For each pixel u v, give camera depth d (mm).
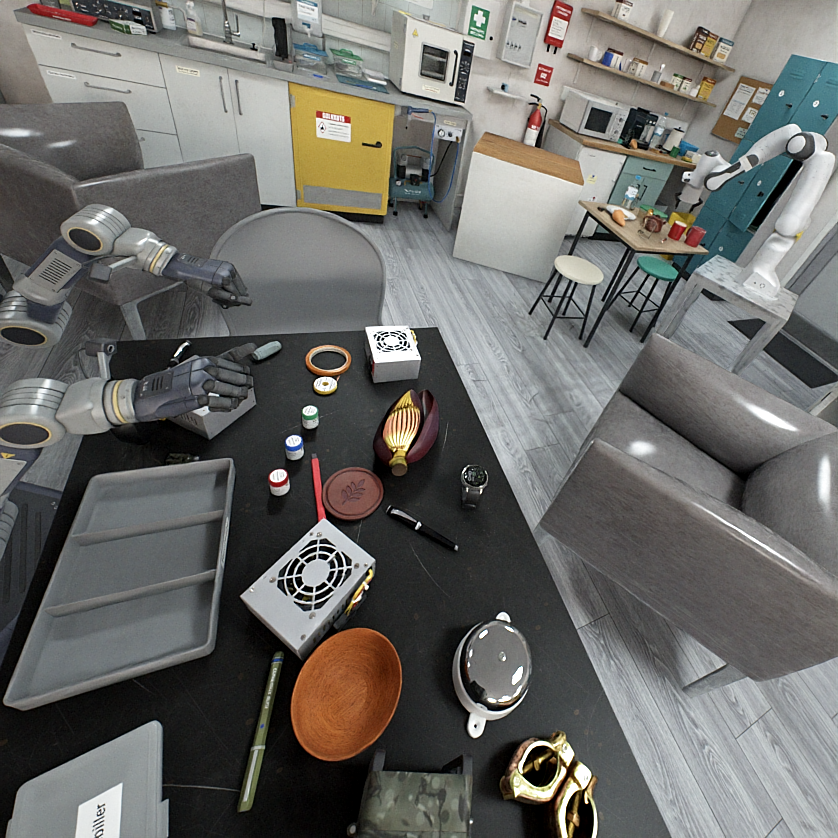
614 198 3825
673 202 4498
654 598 1091
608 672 1236
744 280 2014
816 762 1204
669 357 1419
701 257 3758
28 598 485
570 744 517
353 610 544
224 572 557
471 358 2194
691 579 984
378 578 602
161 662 455
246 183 1719
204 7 2375
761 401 1325
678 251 2245
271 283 1201
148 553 548
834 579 846
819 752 1225
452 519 703
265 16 2472
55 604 479
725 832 1034
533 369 2266
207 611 518
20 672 420
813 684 1373
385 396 873
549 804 450
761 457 1312
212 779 419
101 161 1651
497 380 2115
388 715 460
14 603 826
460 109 2809
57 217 1245
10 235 1372
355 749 434
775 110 3103
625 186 3781
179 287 2005
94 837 359
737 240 3445
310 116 2430
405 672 528
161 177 1391
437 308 2468
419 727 491
